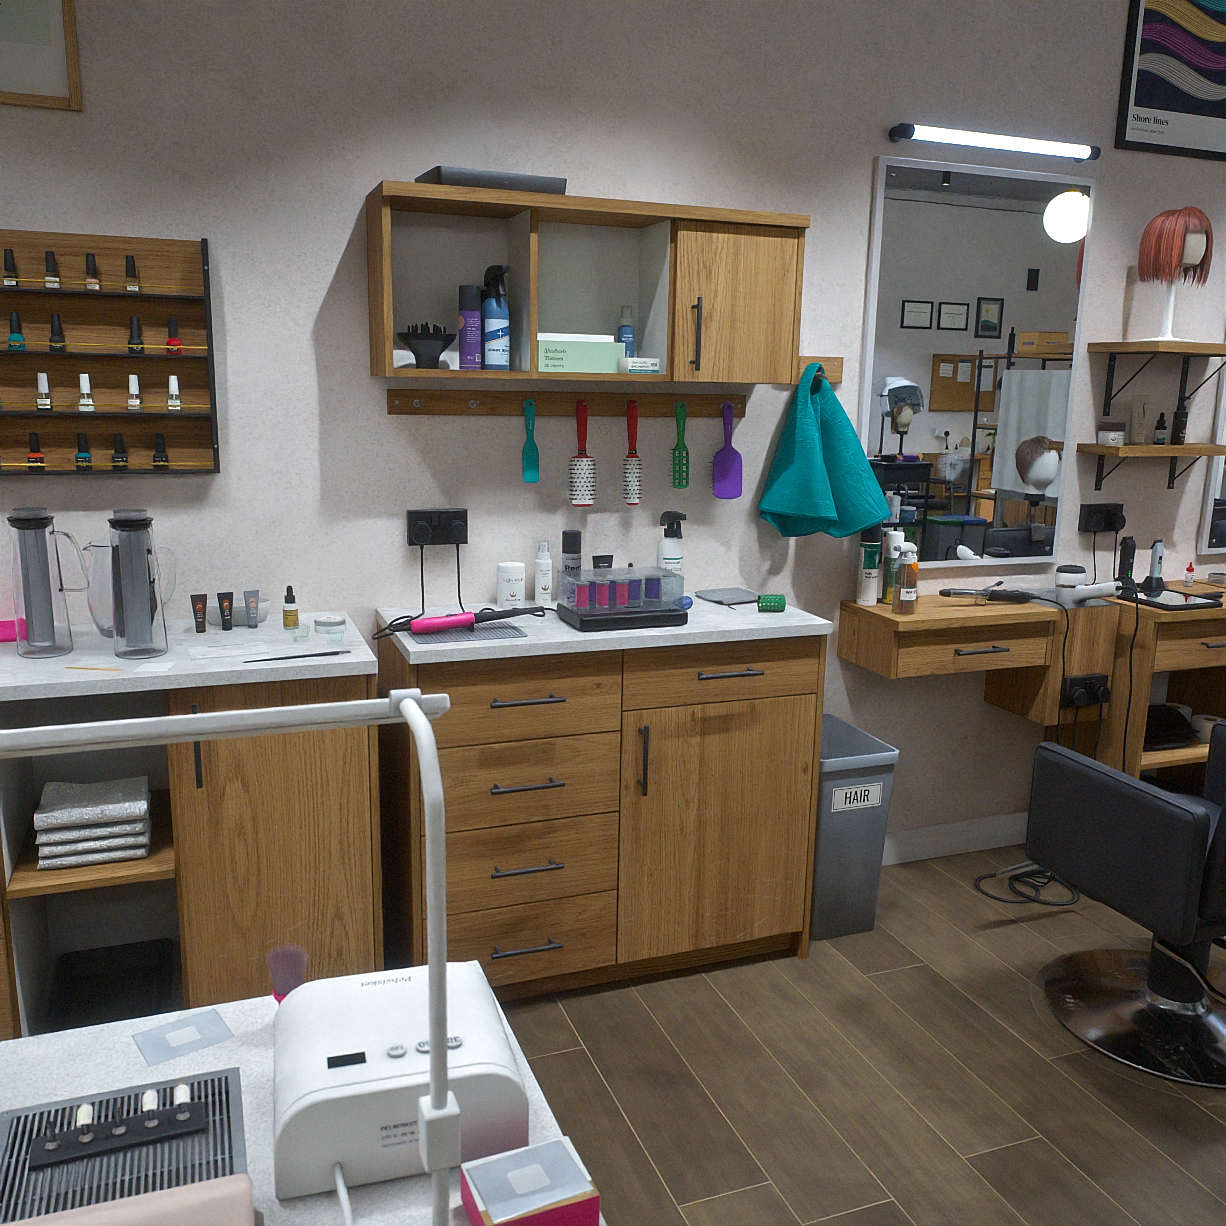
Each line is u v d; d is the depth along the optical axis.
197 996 2.265
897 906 3.178
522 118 2.612
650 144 2.734
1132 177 3.274
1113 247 3.301
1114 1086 2.383
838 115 2.898
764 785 2.725
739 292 2.663
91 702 2.520
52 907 2.580
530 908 2.560
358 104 2.478
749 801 2.718
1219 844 2.211
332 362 2.569
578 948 2.628
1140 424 3.357
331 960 2.354
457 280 2.625
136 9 2.289
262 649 2.285
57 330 2.319
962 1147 2.182
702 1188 2.056
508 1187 0.942
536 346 2.531
